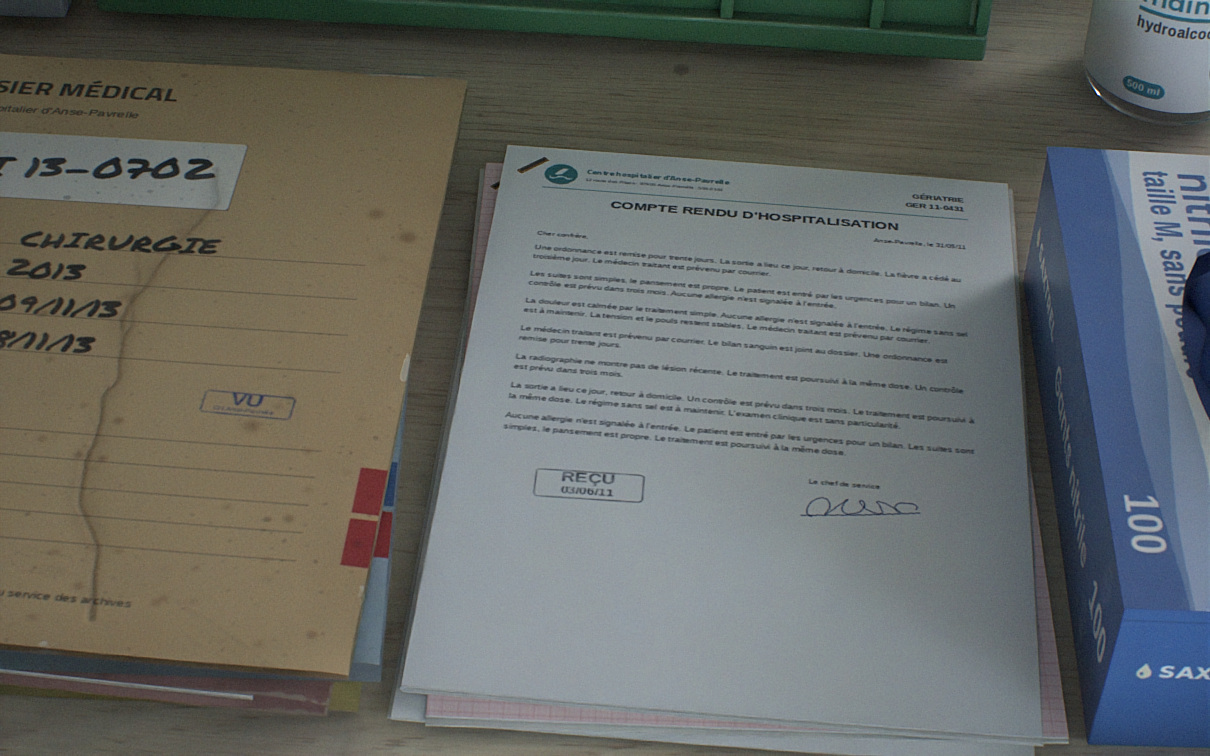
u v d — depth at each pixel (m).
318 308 0.851
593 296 0.913
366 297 0.856
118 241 0.877
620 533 0.818
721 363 0.886
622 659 0.775
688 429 0.858
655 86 1.031
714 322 0.903
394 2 1.034
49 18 1.061
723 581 0.803
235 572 0.753
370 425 0.806
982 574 0.808
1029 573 0.809
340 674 0.729
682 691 0.765
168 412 0.808
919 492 0.837
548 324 0.900
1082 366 0.805
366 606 0.753
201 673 0.744
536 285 0.917
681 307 0.909
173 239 0.879
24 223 0.884
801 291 0.918
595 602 0.794
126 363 0.827
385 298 0.856
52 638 0.730
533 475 0.838
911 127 1.014
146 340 0.836
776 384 0.878
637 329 0.899
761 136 1.005
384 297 0.856
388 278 0.864
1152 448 0.769
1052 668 0.779
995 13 1.084
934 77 1.043
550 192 0.961
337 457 0.794
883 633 0.786
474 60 1.042
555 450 0.848
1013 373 0.886
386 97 0.949
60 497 0.776
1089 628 0.768
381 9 1.037
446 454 0.845
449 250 0.942
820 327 0.903
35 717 0.757
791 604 0.795
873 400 0.873
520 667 0.771
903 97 1.030
